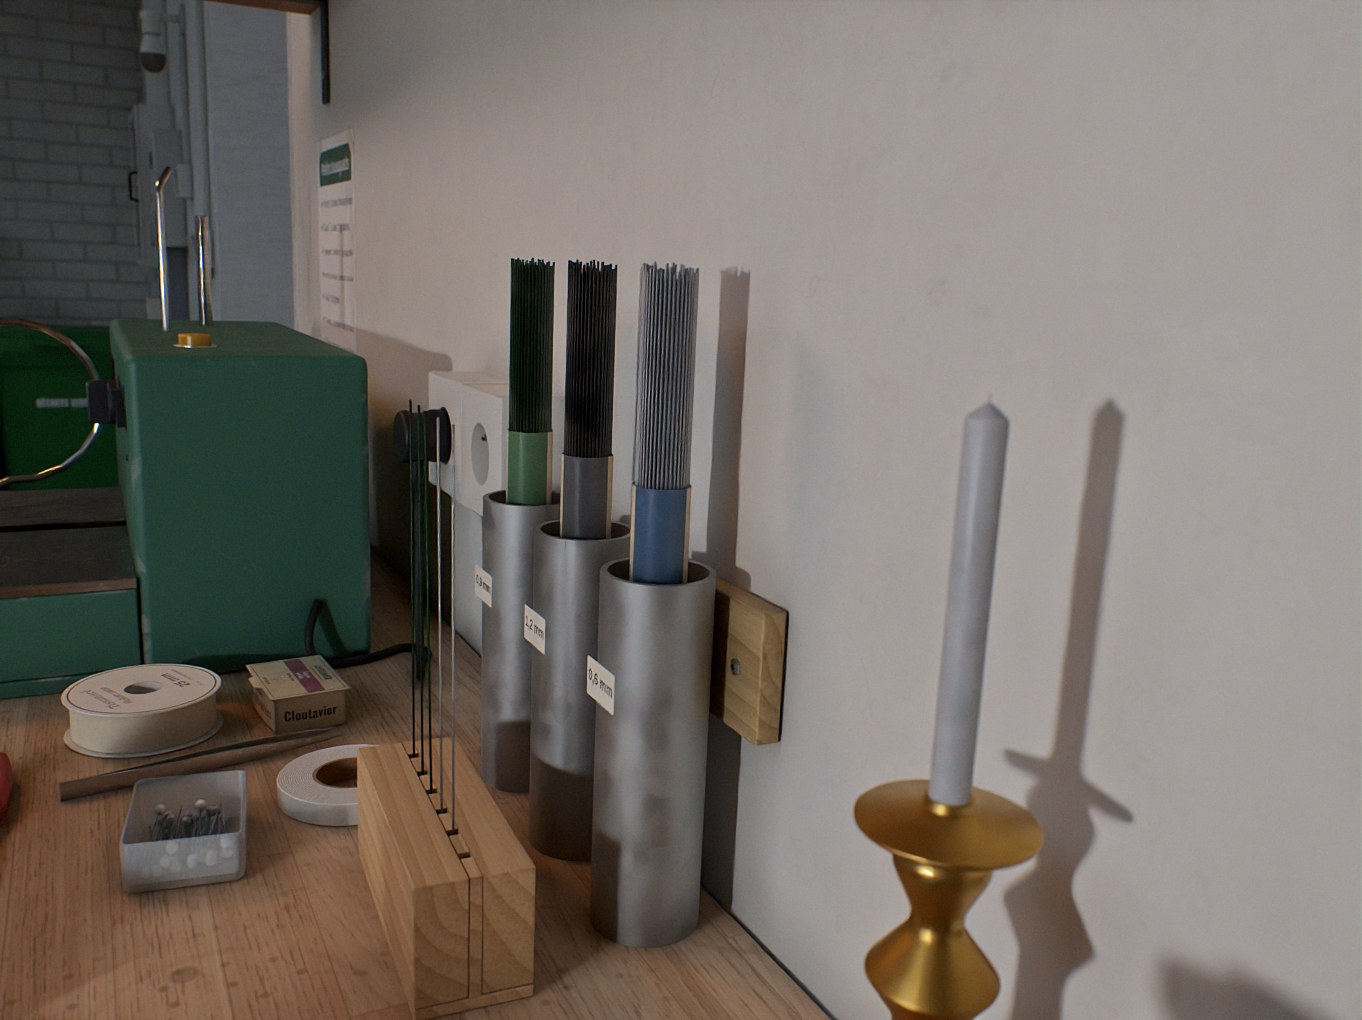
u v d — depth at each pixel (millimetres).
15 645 765
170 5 3147
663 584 490
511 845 487
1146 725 329
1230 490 300
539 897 560
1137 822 334
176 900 543
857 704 455
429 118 947
